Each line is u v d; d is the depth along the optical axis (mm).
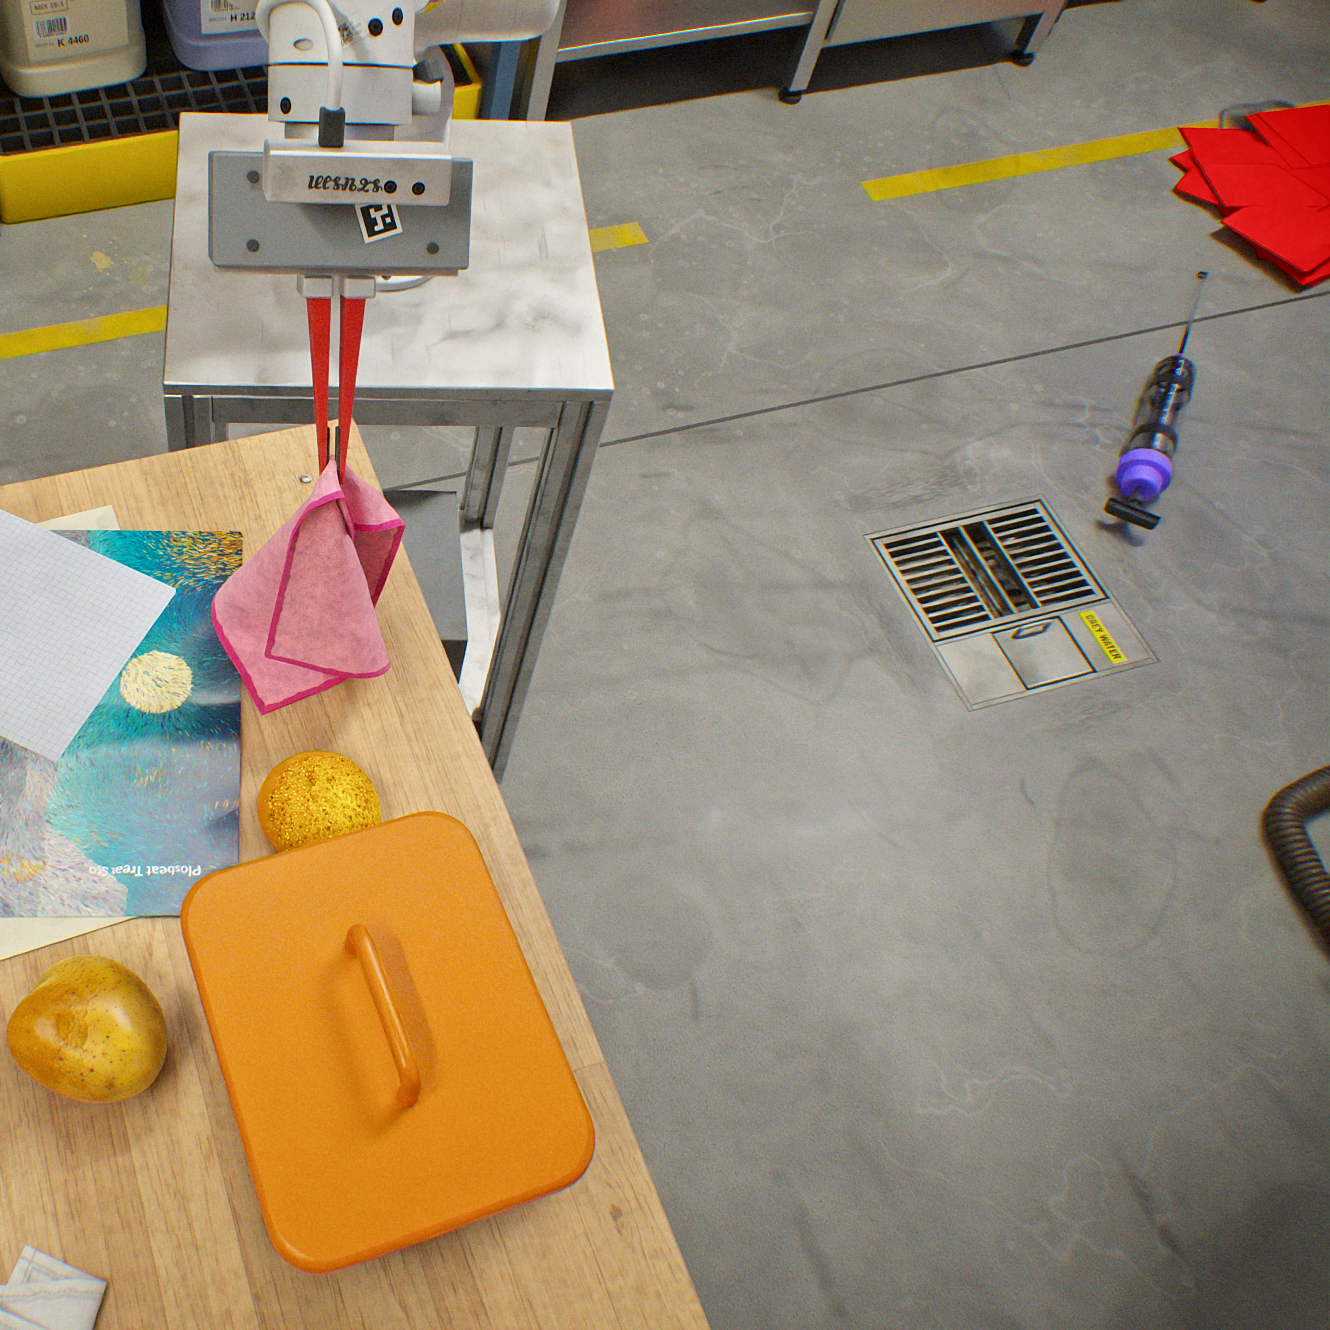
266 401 1280
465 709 968
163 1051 802
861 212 2553
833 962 1786
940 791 1925
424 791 933
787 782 1921
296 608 888
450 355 1289
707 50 2790
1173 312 2452
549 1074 747
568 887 1824
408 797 930
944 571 2131
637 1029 1728
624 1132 821
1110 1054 1739
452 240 793
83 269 2382
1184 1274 1606
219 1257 775
